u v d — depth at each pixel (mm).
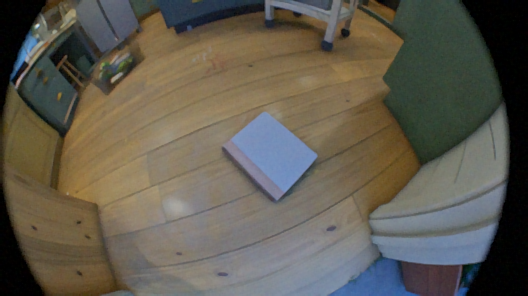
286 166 437
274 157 449
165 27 1041
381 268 303
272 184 419
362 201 407
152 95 634
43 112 337
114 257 345
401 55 350
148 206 433
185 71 681
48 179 371
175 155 502
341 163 461
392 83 461
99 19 577
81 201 340
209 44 774
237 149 465
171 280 334
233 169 473
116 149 529
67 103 606
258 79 619
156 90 646
